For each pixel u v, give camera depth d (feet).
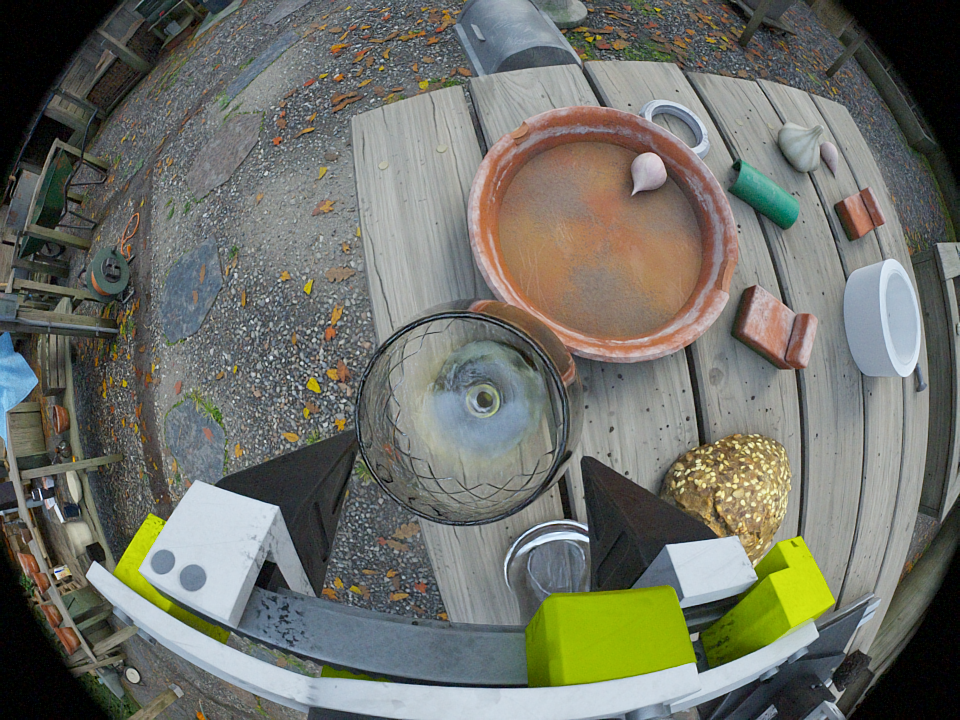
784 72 2.992
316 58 3.795
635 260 0.696
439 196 0.762
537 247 0.718
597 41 3.347
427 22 3.625
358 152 0.786
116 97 4.521
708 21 3.127
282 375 3.680
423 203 0.765
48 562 4.433
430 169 0.765
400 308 0.766
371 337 3.569
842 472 0.634
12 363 1.680
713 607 0.187
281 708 3.747
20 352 5.520
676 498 0.633
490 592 0.736
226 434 3.771
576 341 0.637
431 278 0.760
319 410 3.590
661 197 0.690
